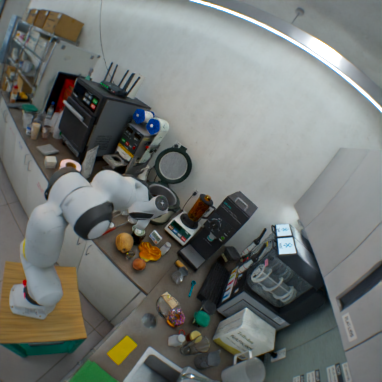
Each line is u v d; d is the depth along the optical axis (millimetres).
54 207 382
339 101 1087
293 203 1384
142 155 1589
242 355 735
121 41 1733
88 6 1846
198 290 1091
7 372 516
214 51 1395
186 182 1731
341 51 889
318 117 1186
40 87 1432
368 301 294
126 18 1652
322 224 804
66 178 413
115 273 997
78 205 385
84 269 1154
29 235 341
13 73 2415
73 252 1167
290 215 1409
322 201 960
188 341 737
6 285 522
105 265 1021
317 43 815
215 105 1495
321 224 813
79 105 1222
